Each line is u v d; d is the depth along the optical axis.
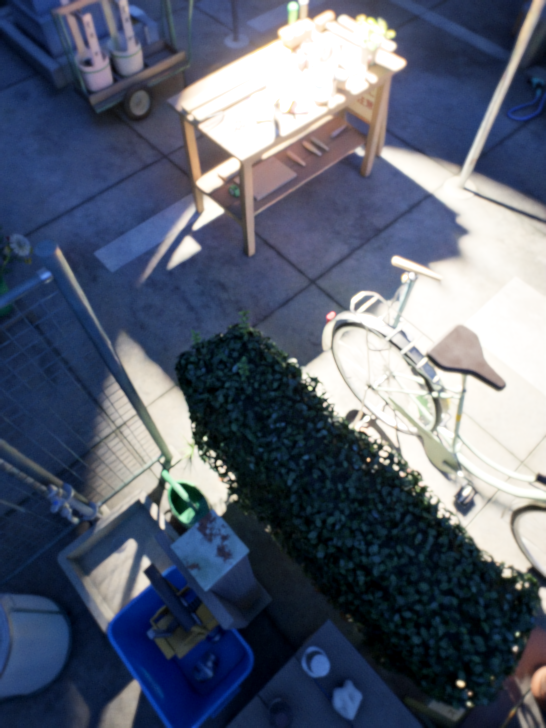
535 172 3.386
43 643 2.002
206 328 2.769
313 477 1.395
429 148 3.493
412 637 1.204
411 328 2.778
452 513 1.352
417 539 1.268
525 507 1.927
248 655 1.692
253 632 2.062
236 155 2.327
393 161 3.425
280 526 1.849
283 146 3.102
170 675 1.825
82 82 3.298
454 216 3.184
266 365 1.562
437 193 3.281
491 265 2.995
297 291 2.892
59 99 3.736
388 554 1.265
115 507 2.174
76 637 2.047
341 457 1.371
